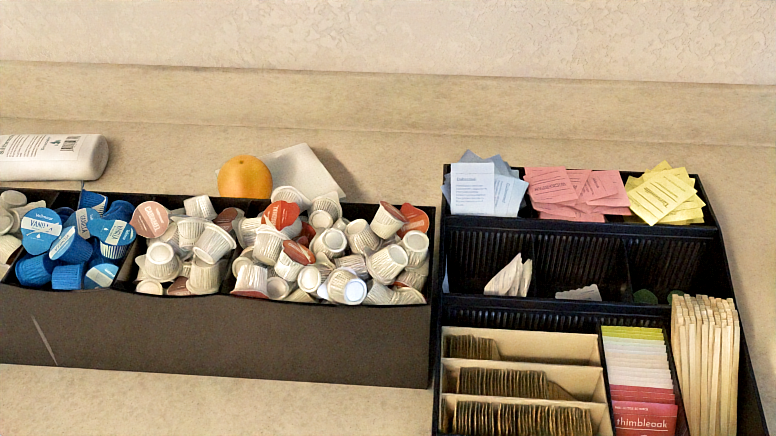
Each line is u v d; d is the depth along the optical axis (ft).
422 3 3.155
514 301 2.322
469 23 3.199
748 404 2.145
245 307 2.234
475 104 3.411
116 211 2.432
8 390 2.462
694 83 3.292
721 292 2.383
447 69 3.360
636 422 2.168
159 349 2.414
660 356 2.270
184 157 3.407
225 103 3.522
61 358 2.493
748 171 3.282
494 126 3.484
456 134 3.515
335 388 2.452
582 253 2.564
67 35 3.403
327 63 3.390
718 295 2.407
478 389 2.219
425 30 3.238
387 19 3.218
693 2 3.055
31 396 2.443
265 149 3.446
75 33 3.393
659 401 2.186
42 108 3.631
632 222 2.586
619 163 3.336
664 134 3.437
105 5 3.284
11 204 2.518
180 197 2.546
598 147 3.427
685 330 2.213
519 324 2.394
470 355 2.281
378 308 2.187
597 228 2.481
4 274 2.335
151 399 2.428
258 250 2.274
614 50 3.229
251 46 3.363
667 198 2.500
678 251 2.506
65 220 2.468
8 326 2.396
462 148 3.434
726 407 2.181
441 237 2.457
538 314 2.352
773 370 2.486
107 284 2.327
